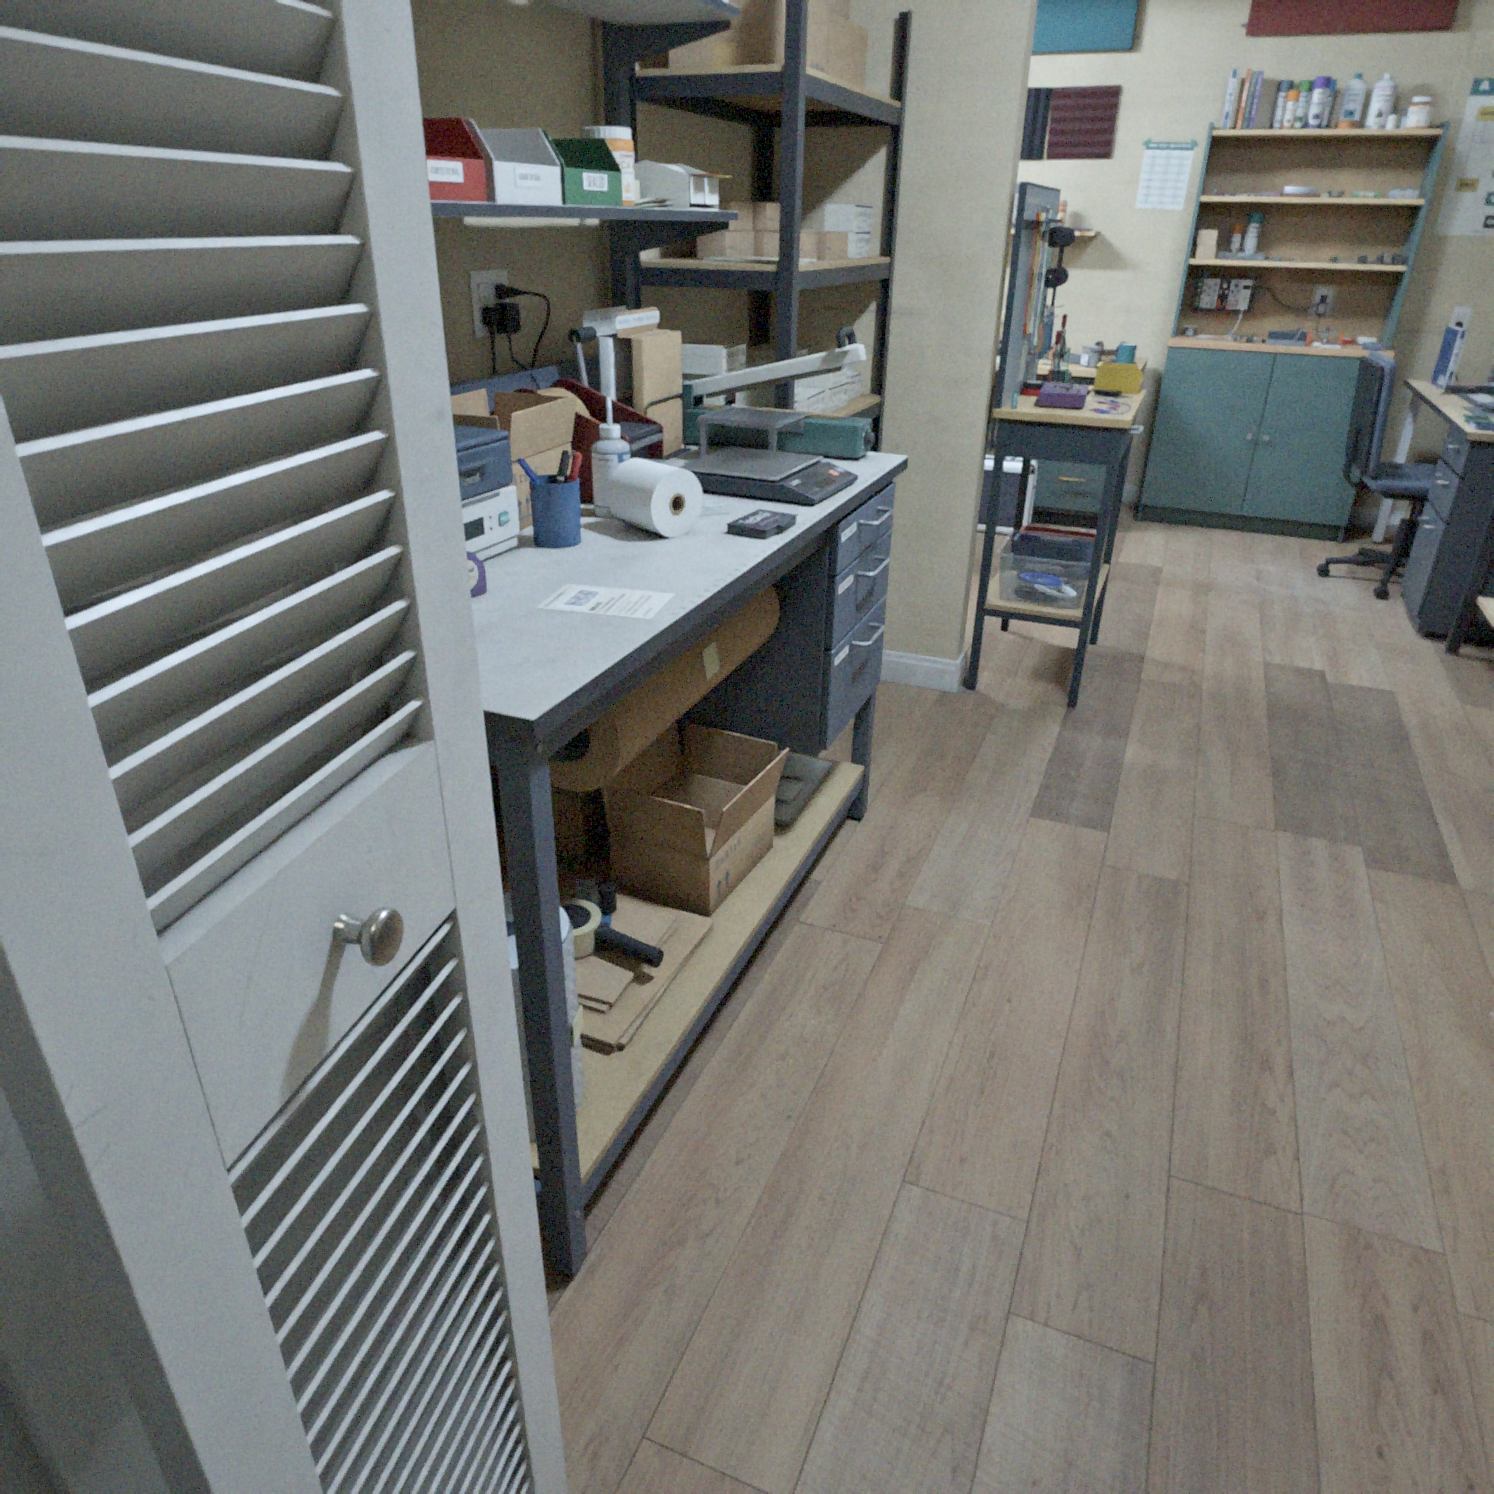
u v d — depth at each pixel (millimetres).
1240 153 4785
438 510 601
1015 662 3549
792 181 2121
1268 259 4866
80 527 375
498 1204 815
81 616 380
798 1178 1623
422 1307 859
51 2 346
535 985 1225
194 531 441
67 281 362
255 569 474
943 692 3313
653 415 2081
